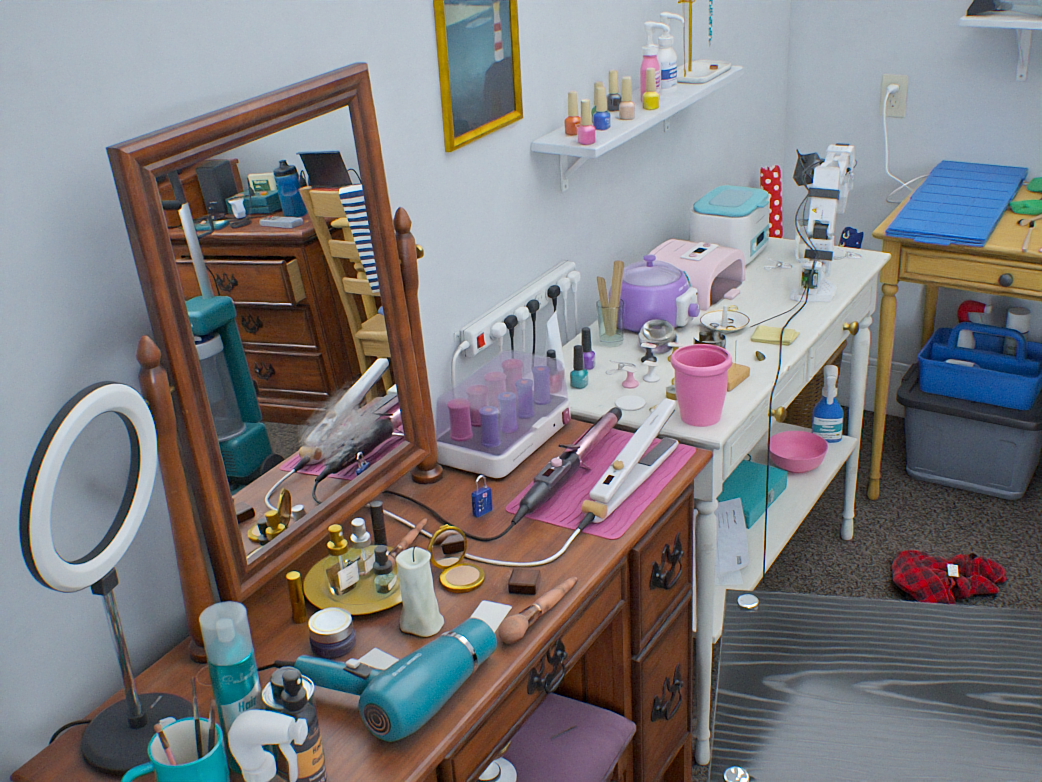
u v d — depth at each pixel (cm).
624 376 237.0
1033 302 343.0
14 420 148.8
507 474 204.8
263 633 171.4
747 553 262.1
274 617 174.6
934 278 299.9
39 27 141.5
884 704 152.7
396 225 186.5
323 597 176.3
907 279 304.7
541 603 170.7
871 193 353.9
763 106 340.4
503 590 177.5
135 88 154.9
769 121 346.5
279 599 178.3
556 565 182.4
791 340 246.1
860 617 168.1
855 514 329.6
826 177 263.8
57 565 131.7
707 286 260.9
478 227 228.5
